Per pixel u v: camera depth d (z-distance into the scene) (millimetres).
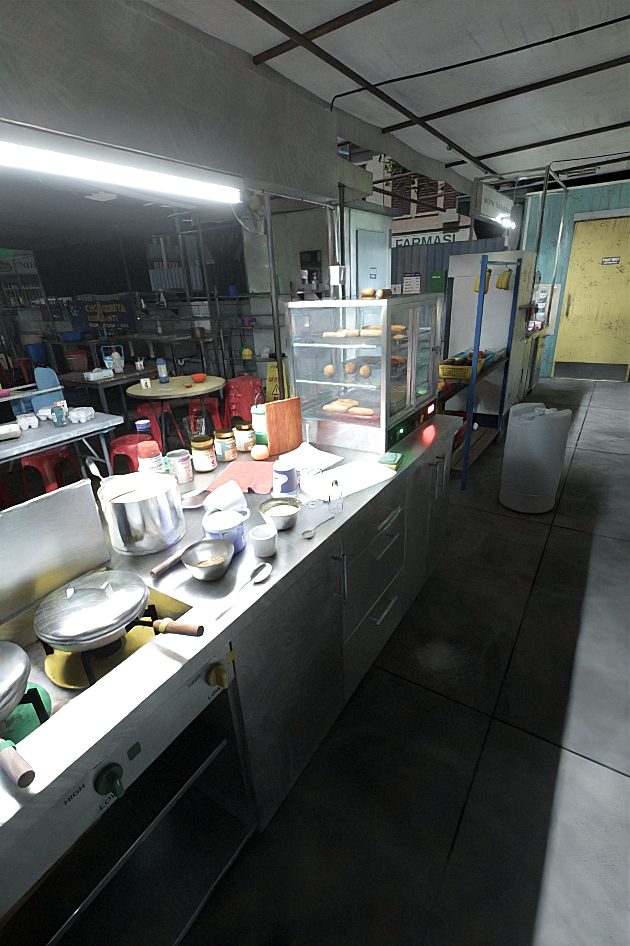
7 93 914
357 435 1702
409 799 1351
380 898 1136
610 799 1325
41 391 3727
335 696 1452
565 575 2310
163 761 1025
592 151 4211
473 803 1333
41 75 957
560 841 1233
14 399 3894
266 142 1542
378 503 1465
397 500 1611
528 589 2224
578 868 1175
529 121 3262
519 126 3349
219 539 1050
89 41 1023
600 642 1885
